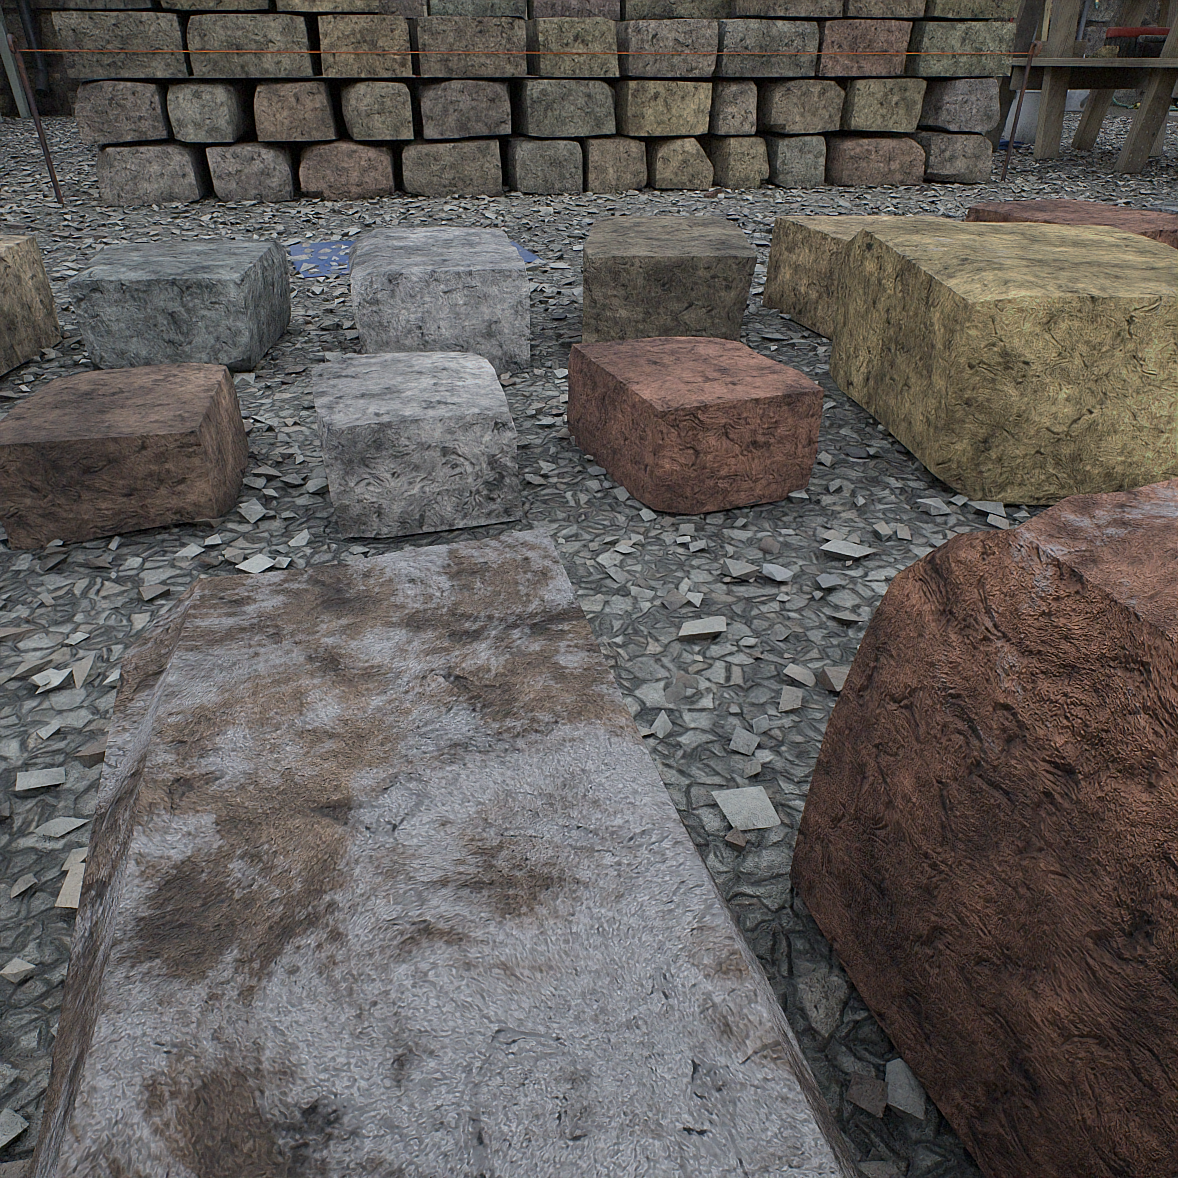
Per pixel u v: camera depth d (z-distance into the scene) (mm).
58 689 472
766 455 646
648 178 2304
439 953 107
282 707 146
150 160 1973
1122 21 3013
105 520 606
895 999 289
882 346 778
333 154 2032
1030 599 203
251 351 913
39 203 2004
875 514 654
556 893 114
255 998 103
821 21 2163
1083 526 201
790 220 1104
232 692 150
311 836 123
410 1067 95
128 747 154
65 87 4988
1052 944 214
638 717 449
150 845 122
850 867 305
